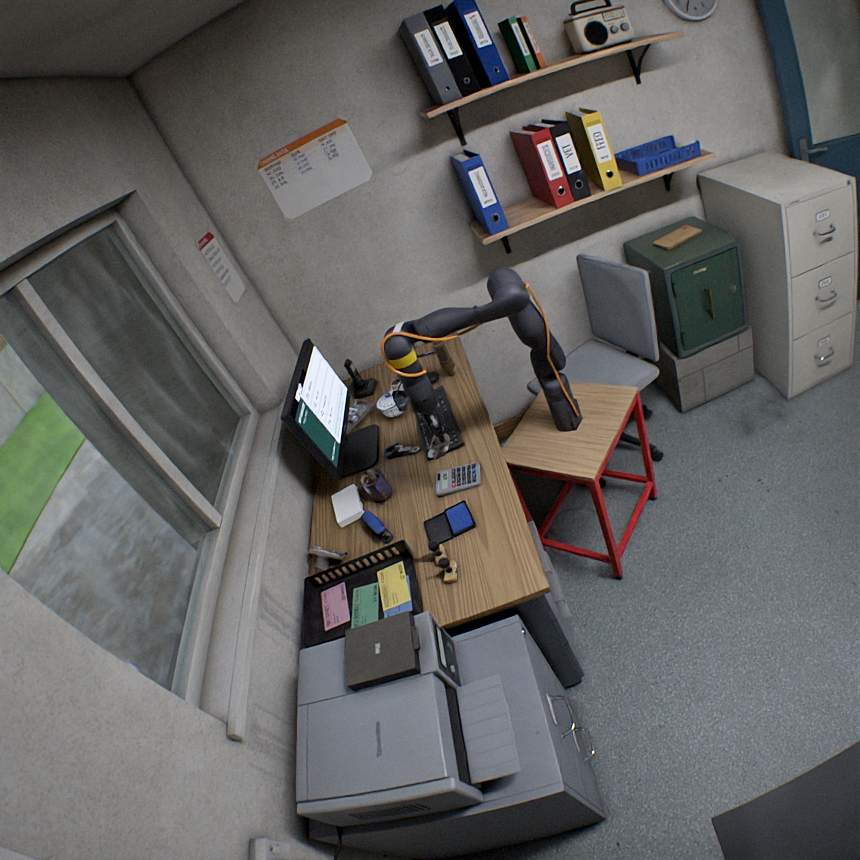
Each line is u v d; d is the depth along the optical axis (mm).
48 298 2055
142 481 2765
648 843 1132
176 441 2636
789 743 1153
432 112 1617
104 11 912
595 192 1868
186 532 3037
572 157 1760
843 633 1305
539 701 1031
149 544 3612
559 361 1567
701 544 1858
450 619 1268
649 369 2080
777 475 1900
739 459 2058
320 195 2017
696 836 1082
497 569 1329
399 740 913
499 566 1333
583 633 1814
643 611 1769
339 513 1730
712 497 1990
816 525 1646
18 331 2115
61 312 2110
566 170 1789
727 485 1995
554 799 894
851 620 1319
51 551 4373
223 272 1931
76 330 2179
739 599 1612
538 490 2468
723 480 2023
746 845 981
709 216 2175
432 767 843
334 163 1944
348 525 1707
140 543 3684
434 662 1028
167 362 2362
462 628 1320
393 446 1918
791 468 1886
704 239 1989
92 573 3670
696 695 1436
